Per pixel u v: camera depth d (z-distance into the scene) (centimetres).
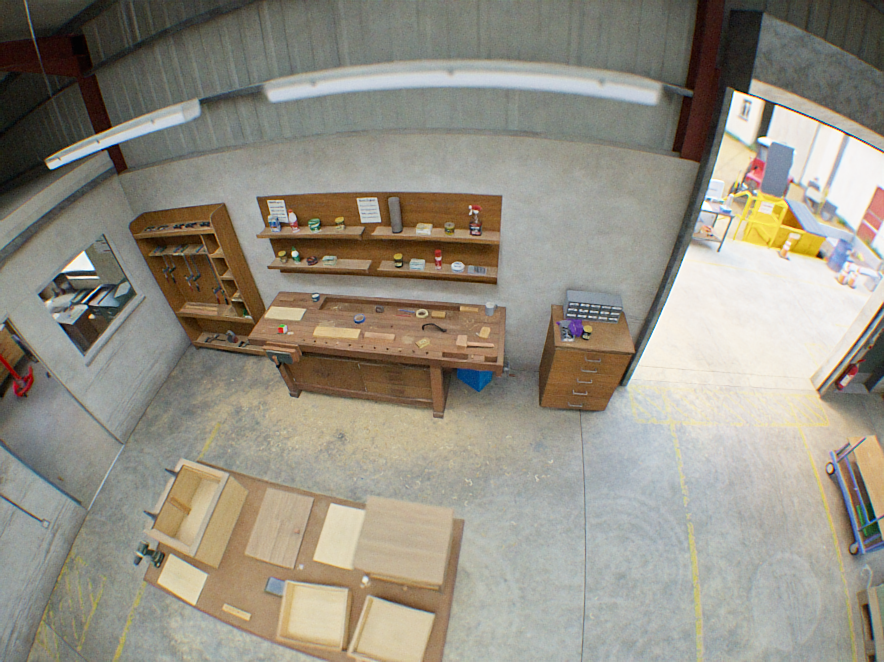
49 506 225.4
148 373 376.8
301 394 387.4
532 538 272.1
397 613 179.3
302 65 231.4
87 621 192.4
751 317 437.4
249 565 198.0
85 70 217.8
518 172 252.2
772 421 317.4
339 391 367.4
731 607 199.6
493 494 302.6
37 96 238.0
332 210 297.2
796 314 436.9
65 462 311.5
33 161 303.4
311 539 213.1
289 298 359.9
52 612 186.6
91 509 275.4
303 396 385.4
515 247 296.8
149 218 328.2
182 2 189.7
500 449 333.3
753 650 167.6
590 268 296.5
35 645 155.3
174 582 181.6
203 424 359.8
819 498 242.5
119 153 292.8
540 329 353.6
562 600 233.2
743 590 206.5
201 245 333.1
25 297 211.2
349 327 328.7
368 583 193.5
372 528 170.7
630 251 277.3
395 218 281.5
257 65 232.1
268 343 320.0
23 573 175.9
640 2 162.7
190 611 221.9
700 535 250.7
